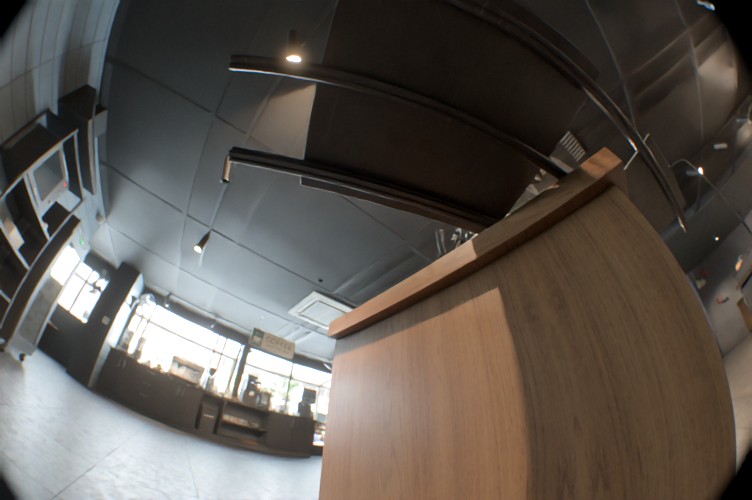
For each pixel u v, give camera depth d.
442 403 0.348
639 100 1.040
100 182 2.015
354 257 2.901
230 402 3.982
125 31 0.885
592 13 0.694
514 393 0.268
